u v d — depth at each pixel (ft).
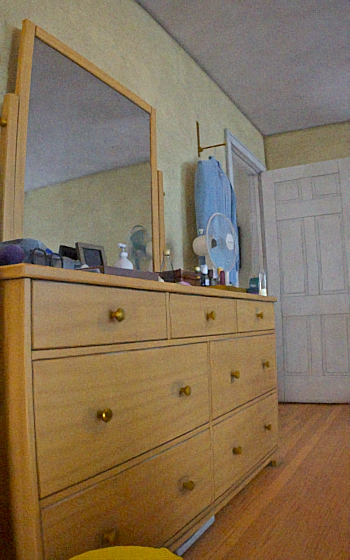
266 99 11.480
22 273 2.636
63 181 5.225
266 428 6.545
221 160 10.499
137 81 7.350
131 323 3.680
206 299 5.013
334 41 8.745
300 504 5.294
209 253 6.992
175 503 4.066
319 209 12.335
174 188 8.263
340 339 11.822
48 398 2.778
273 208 13.006
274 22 8.176
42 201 4.894
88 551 2.713
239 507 5.347
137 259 6.541
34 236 4.755
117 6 6.919
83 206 5.531
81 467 2.981
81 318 3.134
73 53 5.445
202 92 9.833
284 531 4.571
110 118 6.163
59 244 5.101
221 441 5.106
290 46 9.006
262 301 6.851
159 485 3.847
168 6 7.671
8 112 4.440
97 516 3.066
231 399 5.456
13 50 4.860
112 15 6.773
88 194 5.633
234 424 5.491
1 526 2.673
